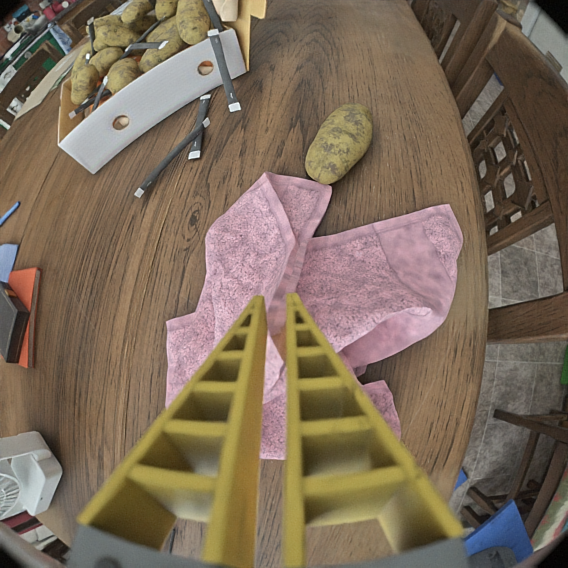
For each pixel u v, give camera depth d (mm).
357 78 248
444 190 203
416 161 213
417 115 225
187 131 262
